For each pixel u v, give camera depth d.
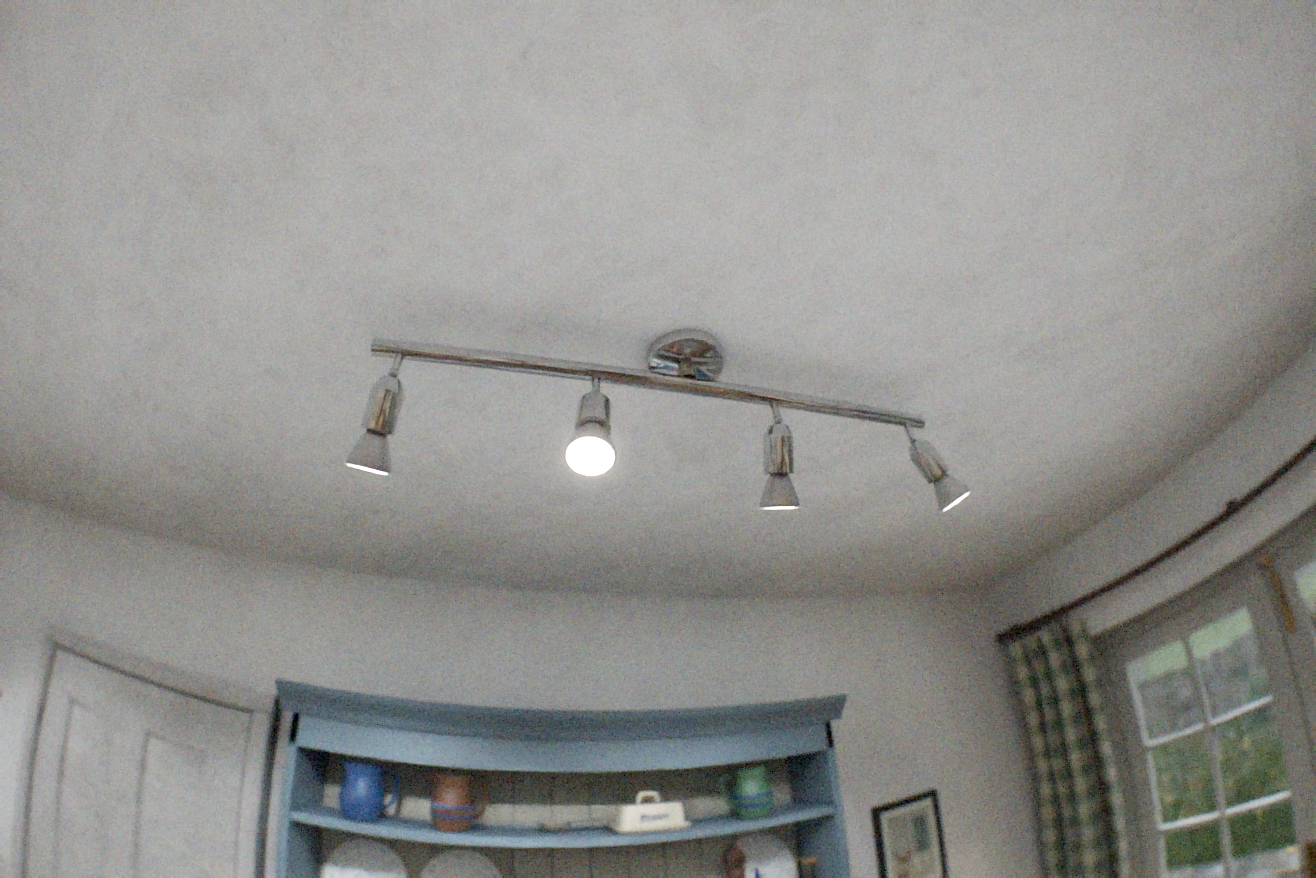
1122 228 0.426
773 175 0.420
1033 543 1.331
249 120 0.323
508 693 1.137
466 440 0.738
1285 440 0.632
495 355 0.529
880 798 1.137
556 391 0.657
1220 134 0.281
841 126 0.377
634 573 1.223
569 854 0.914
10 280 0.355
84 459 0.736
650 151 0.400
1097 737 1.045
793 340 0.596
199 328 0.508
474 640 1.196
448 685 1.109
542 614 1.287
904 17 0.291
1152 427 0.805
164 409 0.629
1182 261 0.447
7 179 0.248
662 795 1.047
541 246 0.476
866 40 0.311
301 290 0.487
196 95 0.287
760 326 0.576
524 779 1.002
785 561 1.215
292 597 1.116
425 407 0.670
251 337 0.534
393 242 0.455
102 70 0.224
